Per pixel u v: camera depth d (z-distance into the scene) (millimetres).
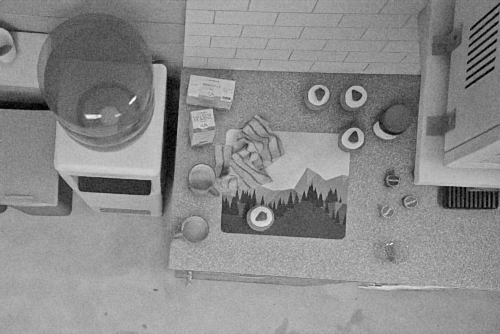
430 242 1918
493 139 1193
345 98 1902
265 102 1963
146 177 1921
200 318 2819
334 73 1962
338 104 1955
